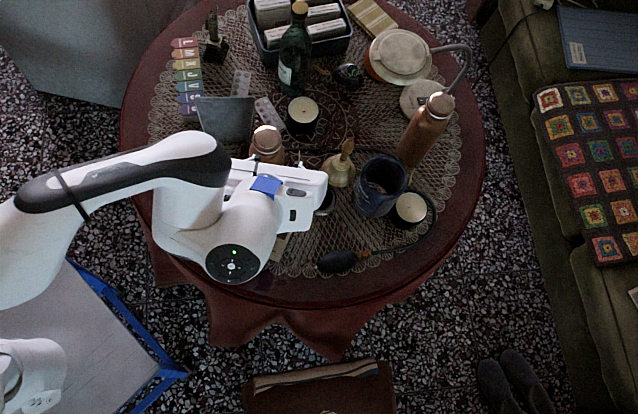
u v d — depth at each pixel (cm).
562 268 170.6
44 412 108.6
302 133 116.8
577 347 165.3
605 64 173.5
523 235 196.9
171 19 153.3
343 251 104.4
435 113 97.4
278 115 118.3
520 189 193.3
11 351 91.2
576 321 165.0
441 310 183.2
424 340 178.8
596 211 153.5
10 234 51.0
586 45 176.0
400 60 99.5
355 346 175.5
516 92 192.2
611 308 145.5
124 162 57.7
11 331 113.5
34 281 53.4
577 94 168.5
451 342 179.6
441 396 172.8
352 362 131.6
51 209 52.2
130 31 148.8
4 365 86.0
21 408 104.5
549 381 178.5
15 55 174.5
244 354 170.8
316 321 115.4
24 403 102.7
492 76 209.5
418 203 109.6
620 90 171.2
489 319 183.9
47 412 108.7
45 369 103.9
